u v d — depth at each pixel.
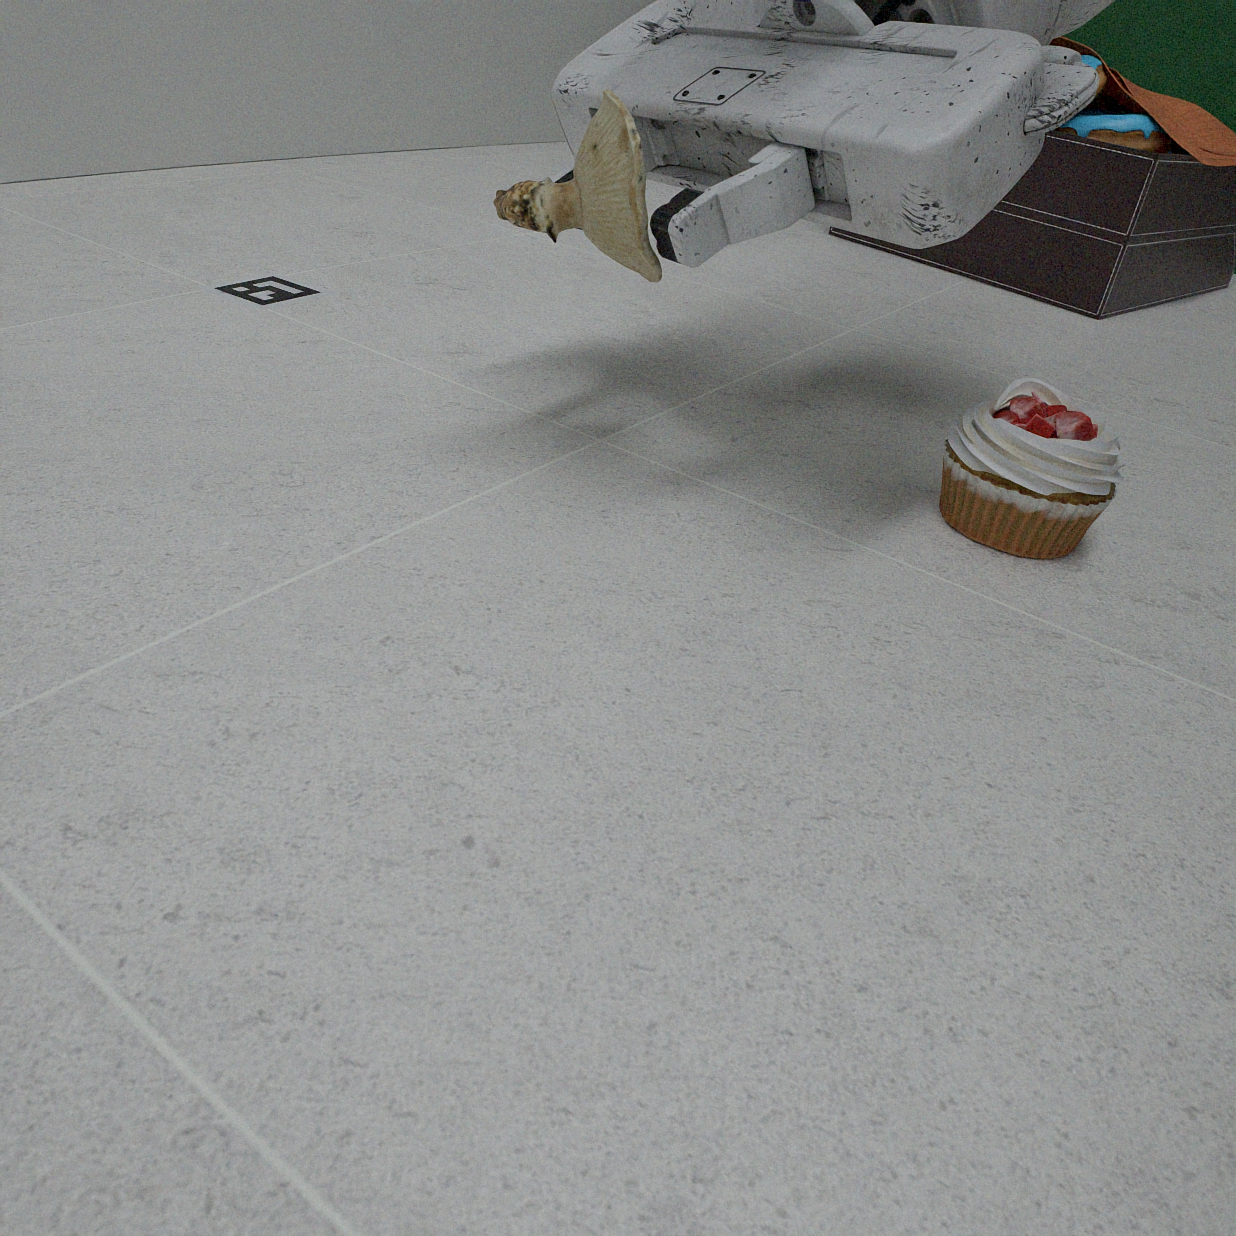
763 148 0.315
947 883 0.212
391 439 0.374
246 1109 0.152
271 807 0.208
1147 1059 0.179
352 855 0.200
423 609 0.279
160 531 0.298
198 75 0.765
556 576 0.303
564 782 0.226
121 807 0.202
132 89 0.726
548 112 1.125
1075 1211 0.153
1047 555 0.352
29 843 0.191
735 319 0.576
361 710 0.238
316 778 0.217
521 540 0.319
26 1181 0.138
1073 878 0.218
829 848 0.217
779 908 0.201
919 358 0.555
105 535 0.292
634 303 0.579
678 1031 0.174
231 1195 0.141
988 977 0.192
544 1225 0.143
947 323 0.633
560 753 0.234
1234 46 1.357
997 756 0.253
